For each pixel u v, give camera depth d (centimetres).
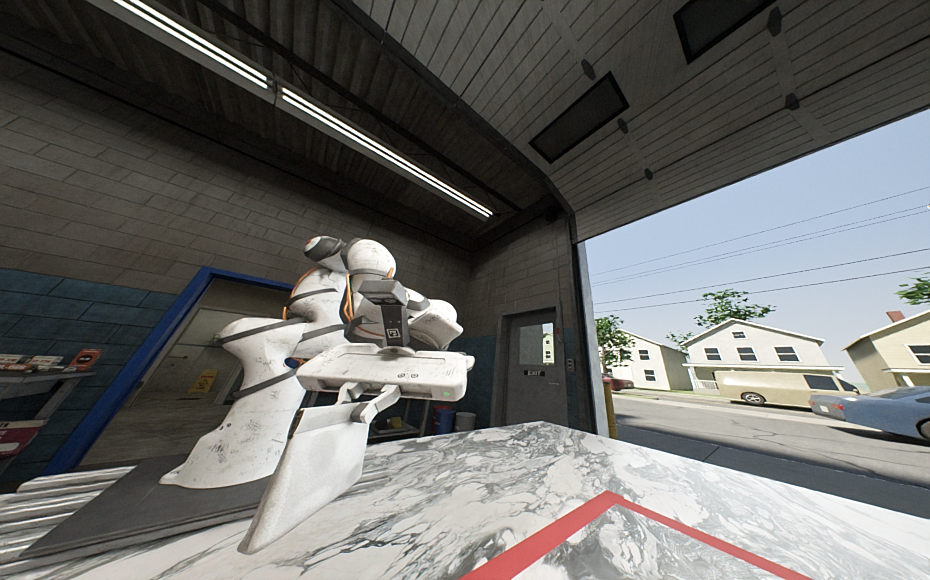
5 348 151.7
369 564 28.1
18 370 132.7
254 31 189.7
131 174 207.6
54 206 178.2
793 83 153.1
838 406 484.3
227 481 37.8
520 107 193.3
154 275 199.3
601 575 28.7
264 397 44.3
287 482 14.1
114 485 35.8
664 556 32.5
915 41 128.2
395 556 29.5
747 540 37.0
